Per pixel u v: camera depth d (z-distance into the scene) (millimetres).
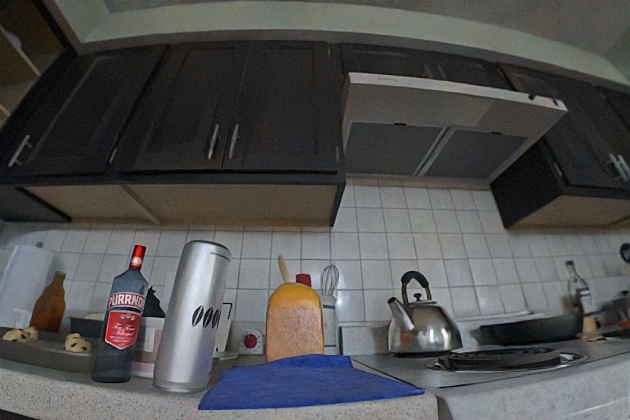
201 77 852
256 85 834
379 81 658
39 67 872
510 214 962
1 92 803
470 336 734
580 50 1138
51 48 904
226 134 727
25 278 674
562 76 1024
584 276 907
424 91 670
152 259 880
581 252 957
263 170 682
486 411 180
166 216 926
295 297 475
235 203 840
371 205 1014
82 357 230
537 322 542
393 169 1023
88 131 729
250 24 972
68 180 665
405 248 938
